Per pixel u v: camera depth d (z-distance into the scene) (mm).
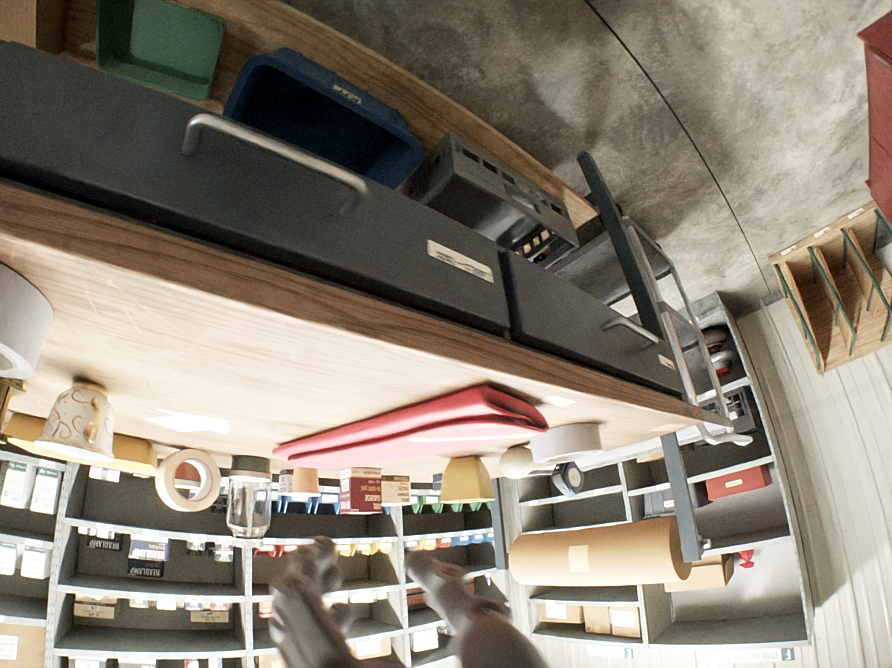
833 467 1520
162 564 1485
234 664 1545
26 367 172
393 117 715
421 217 383
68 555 1166
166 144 225
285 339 260
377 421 426
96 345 243
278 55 549
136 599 1201
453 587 150
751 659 1224
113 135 198
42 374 286
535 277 485
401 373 330
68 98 178
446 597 146
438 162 876
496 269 432
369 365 311
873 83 677
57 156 166
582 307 542
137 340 243
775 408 1883
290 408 403
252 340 258
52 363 266
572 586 2593
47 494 1120
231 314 225
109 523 1283
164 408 392
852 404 1515
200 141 246
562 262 1430
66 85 179
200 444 573
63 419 265
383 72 667
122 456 506
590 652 1902
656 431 741
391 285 320
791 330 1899
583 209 1060
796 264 1661
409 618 2132
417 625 1960
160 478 547
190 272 200
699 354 2345
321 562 163
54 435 254
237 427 472
